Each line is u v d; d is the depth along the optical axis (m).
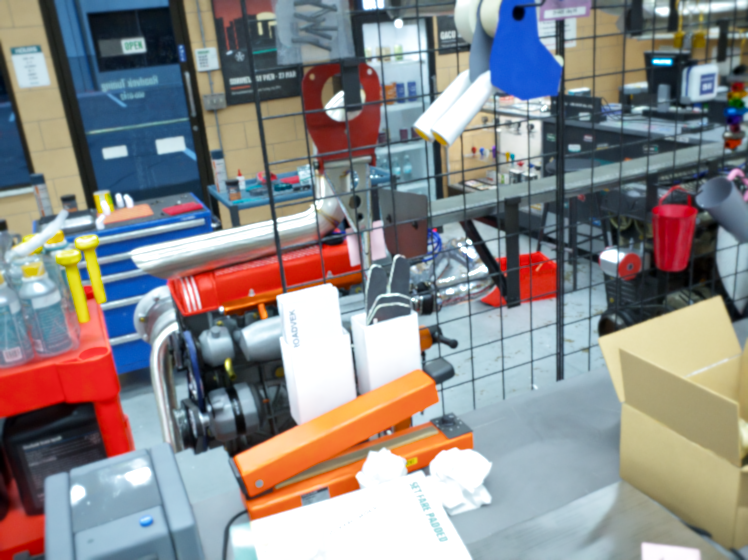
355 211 1.298
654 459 1.171
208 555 1.169
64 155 5.026
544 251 5.107
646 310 2.078
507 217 1.452
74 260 1.420
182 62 5.174
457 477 1.201
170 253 1.616
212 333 1.602
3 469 1.593
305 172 3.836
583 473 1.281
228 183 3.661
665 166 1.682
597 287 4.398
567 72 6.572
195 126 5.318
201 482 2.872
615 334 1.241
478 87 1.196
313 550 1.004
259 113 1.173
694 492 1.109
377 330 1.309
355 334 1.345
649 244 2.078
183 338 1.644
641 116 4.476
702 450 1.073
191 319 1.661
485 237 5.533
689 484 1.114
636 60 6.640
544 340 3.785
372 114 1.316
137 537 0.976
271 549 1.007
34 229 3.444
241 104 5.433
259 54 5.378
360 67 1.283
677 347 1.282
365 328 1.297
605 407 1.478
